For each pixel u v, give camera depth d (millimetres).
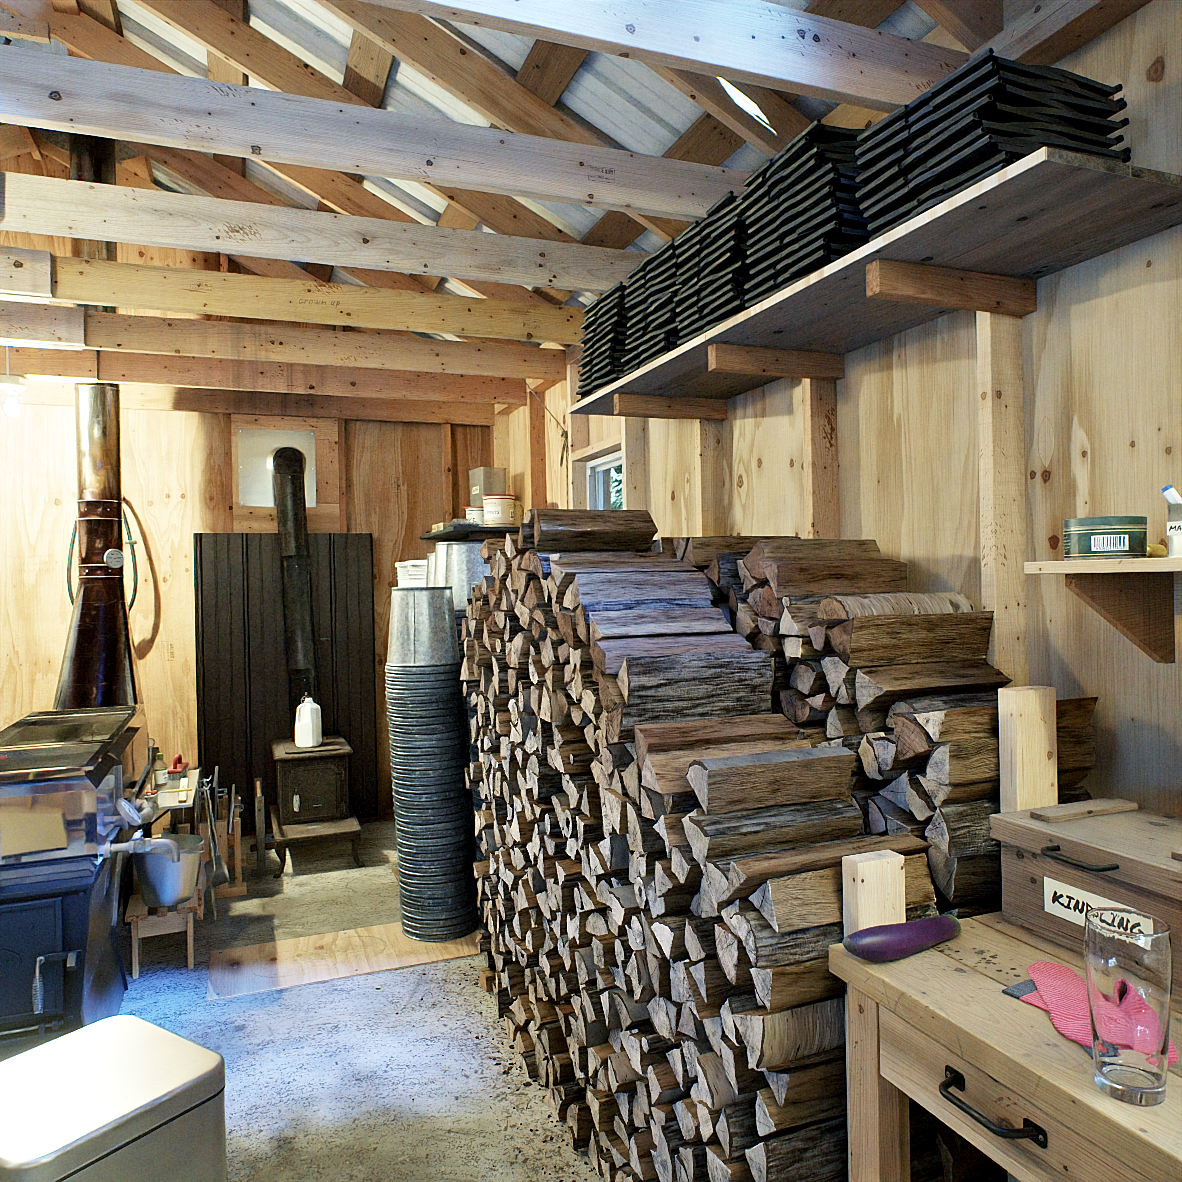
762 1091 1405
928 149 1532
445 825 3383
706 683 1872
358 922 3600
